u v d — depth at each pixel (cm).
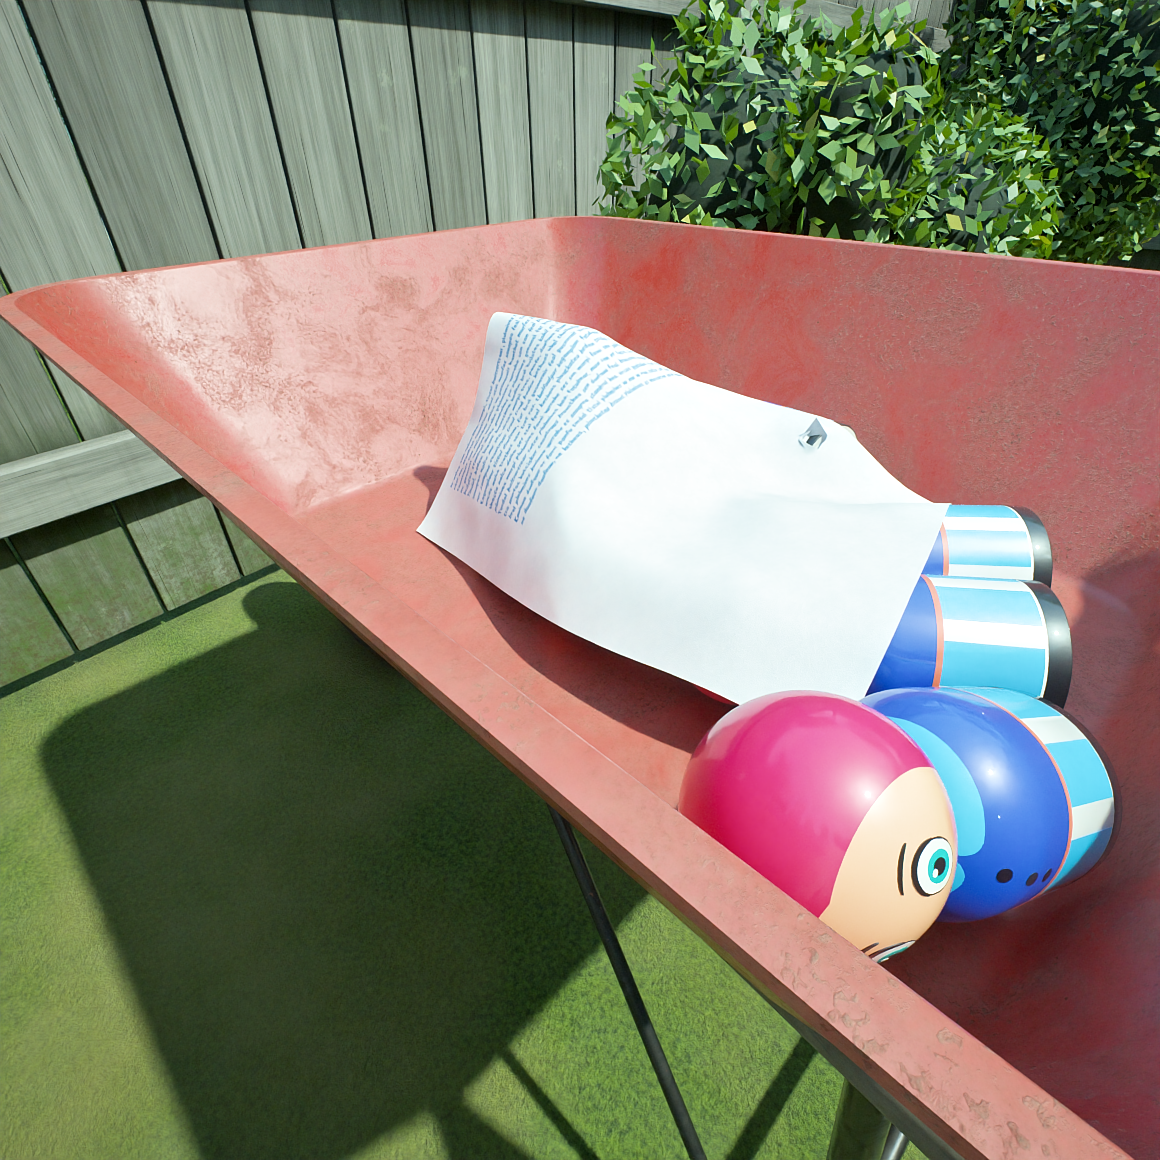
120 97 85.6
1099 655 43.9
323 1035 64.1
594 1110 59.0
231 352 56.6
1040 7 197.8
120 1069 62.0
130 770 91.0
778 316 64.6
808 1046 62.8
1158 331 46.4
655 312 74.0
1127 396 47.8
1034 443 51.8
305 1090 60.5
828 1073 61.0
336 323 62.3
